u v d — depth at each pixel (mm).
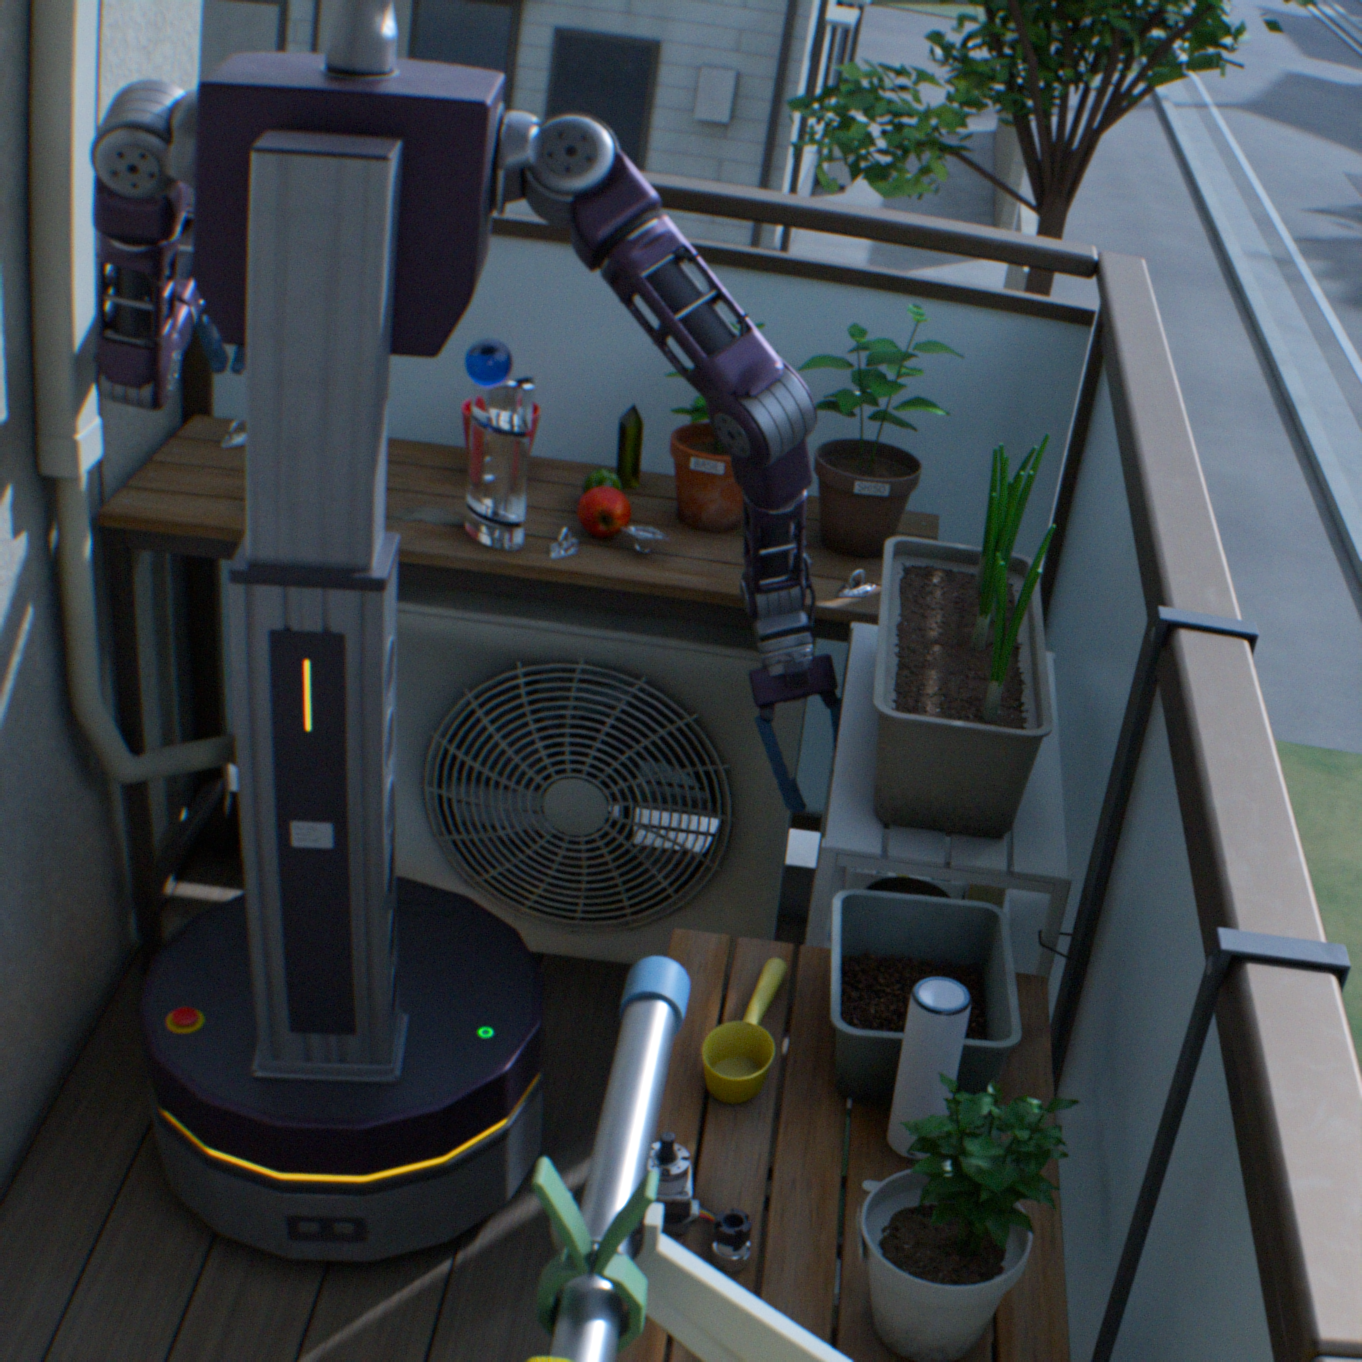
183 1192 2138
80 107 1723
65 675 2144
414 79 1634
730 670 2397
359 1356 2085
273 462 1658
